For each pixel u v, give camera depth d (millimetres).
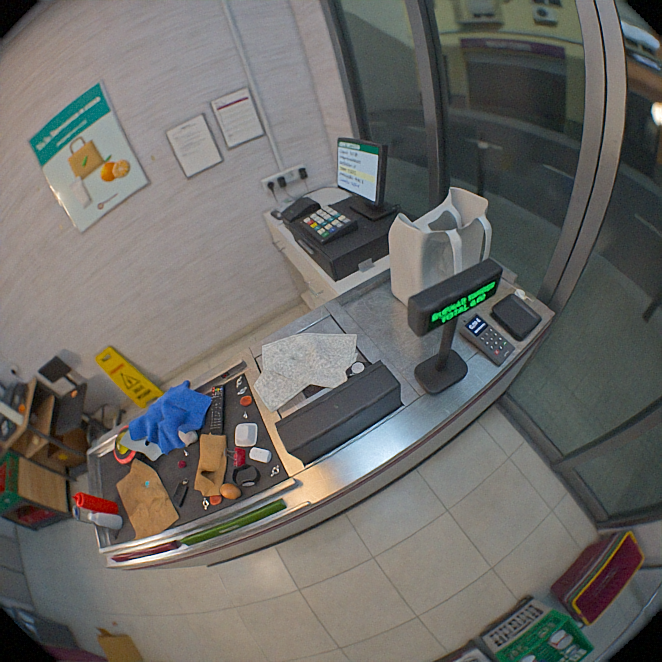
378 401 559
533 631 273
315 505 571
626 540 358
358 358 780
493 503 1010
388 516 1121
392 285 899
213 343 2039
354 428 600
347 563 991
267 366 826
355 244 962
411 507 1125
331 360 779
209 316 1867
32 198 687
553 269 677
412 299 432
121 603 716
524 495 974
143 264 1367
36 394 1242
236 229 1568
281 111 1201
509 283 823
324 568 988
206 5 535
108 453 718
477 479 1121
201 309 1795
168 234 1351
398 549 992
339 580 931
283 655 604
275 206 1484
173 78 789
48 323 1127
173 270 1506
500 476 1089
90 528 1146
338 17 666
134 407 1900
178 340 1842
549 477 977
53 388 1361
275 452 650
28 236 778
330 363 775
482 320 720
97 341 1445
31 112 378
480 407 939
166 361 1893
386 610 768
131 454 630
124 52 522
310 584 933
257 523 527
